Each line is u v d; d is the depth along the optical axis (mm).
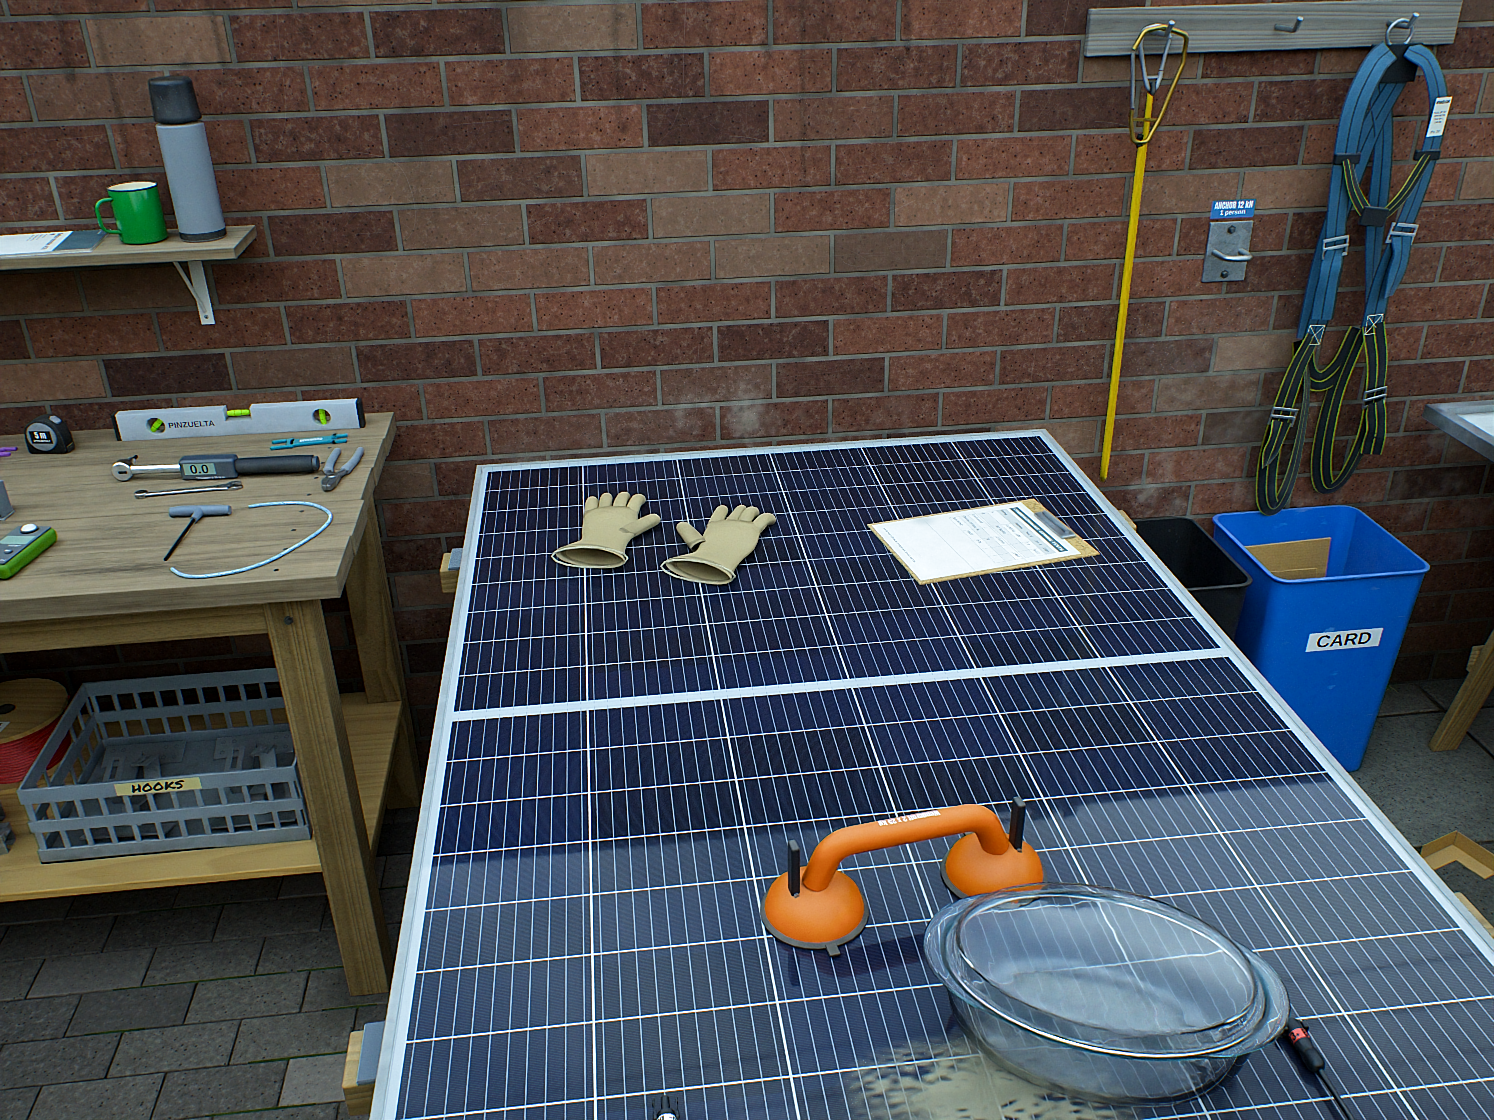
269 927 2493
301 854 2258
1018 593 1998
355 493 2155
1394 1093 1167
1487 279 2690
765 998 1280
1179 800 1543
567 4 2233
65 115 2217
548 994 1290
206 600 1889
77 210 2291
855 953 1332
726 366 2575
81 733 2438
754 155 2390
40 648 1952
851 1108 1164
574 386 2555
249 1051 2226
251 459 2211
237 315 2410
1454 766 2872
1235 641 2788
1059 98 2410
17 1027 2283
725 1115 1159
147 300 2378
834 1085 1186
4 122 2211
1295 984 1284
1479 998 1264
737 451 2520
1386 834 1482
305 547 1980
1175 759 1615
